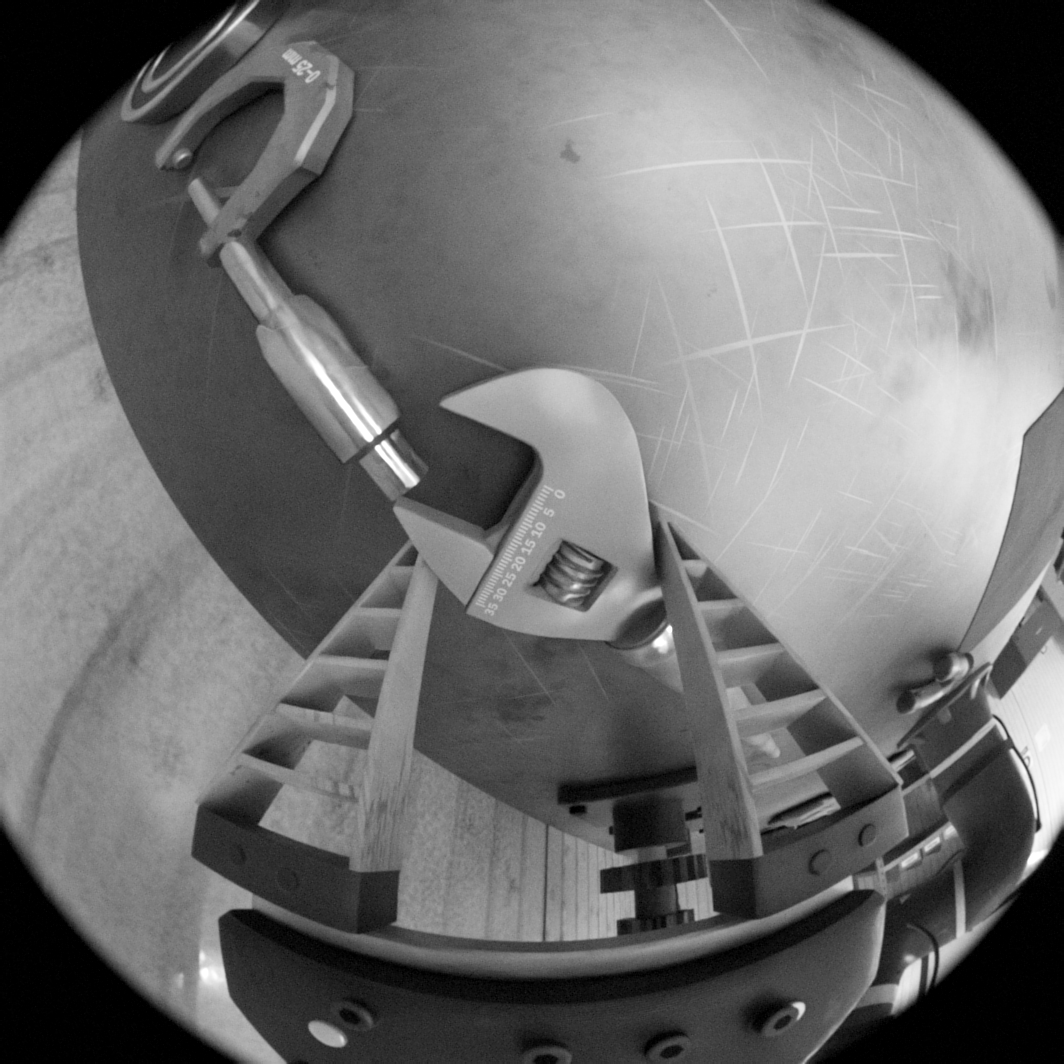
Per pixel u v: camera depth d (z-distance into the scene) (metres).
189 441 0.088
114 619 0.072
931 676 0.181
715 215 0.055
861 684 0.165
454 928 0.153
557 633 0.094
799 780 0.294
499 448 0.091
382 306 0.070
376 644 0.082
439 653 0.138
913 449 0.079
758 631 0.070
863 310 0.059
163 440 0.087
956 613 0.131
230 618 0.129
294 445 0.090
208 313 0.065
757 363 0.074
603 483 0.078
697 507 0.098
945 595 0.120
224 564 0.119
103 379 0.071
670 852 0.298
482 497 0.099
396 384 0.082
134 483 0.091
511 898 0.225
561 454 0.074
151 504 0.099
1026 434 0.056
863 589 0.115
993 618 0.142
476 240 0.062
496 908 0.201
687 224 0.057
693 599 0.074
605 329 0.073
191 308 0.063
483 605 0.086
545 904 0.265
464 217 0.059
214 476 0.096
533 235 0.062
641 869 0.178
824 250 0.053
